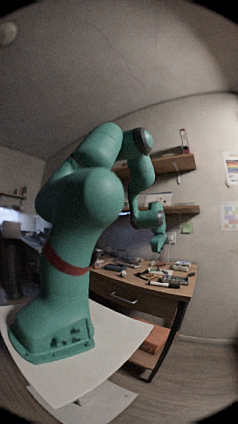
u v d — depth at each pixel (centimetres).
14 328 16.5
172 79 78.0
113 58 62.9
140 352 51.1
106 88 103.2
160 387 23.0
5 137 169.5
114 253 103.8
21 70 55.8
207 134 83.6
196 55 38.4
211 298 66.5
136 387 26.1
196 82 71.1
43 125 161.1
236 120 63.7
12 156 214.9
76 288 21.9
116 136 33.1
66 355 14.1
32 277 166.5
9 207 208.2
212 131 80.4
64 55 53.8
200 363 34.0
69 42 39.1
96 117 153.3
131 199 63.0
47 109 128.8
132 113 139.7
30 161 251.6
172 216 98.4
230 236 68.2
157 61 60.2
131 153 42.9
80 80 89.9
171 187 101.8
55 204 21.0
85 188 17.8
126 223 123.7
